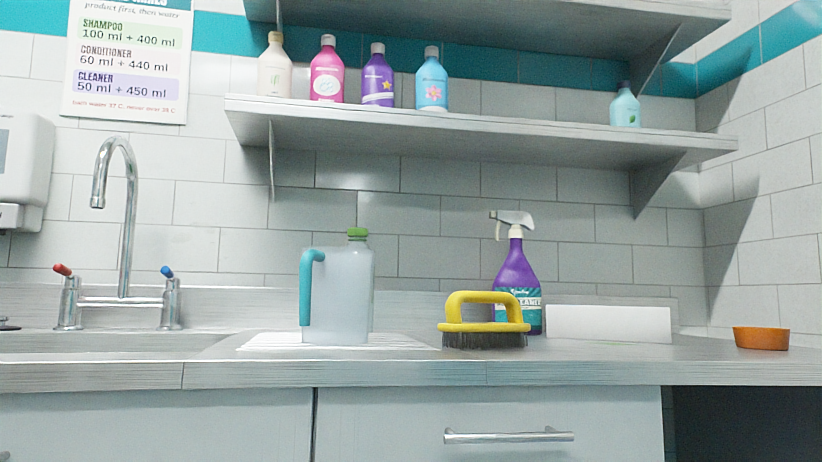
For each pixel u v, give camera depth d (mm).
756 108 1242
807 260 1101
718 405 1173
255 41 1245
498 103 1337
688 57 1454
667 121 1417
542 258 1305
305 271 715
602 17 1204
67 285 1031
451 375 622
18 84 1141
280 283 1185
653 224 1371
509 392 663
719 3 1373
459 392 651
